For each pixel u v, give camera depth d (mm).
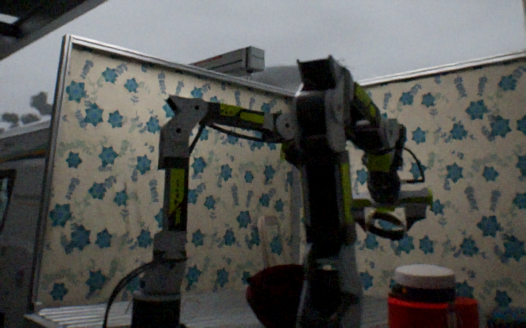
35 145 4967
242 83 1815
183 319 1160
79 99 1405
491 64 1495
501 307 898
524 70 1422
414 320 1015
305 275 738
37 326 1071
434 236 1490
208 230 1600
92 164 1388
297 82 2625
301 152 785
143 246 1436
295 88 2614
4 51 5287
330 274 735
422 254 1503
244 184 1743
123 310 1232
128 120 1495
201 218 1592
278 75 2761
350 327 691
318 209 788
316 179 798
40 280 1208
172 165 1050
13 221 4702
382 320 1204
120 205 1417
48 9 4687
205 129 1682
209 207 1622
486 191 1417
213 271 1577
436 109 1585
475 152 1466
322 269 755
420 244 1515
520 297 1287
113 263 1364
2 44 5548
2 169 5413
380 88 1750
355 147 984
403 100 1676
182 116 1088
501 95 1452
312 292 729
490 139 1444
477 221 1414
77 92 1405
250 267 1680
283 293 968
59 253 1273
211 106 1113
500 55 1462
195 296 1478
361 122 984
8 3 4992
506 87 1447
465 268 1404
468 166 1470
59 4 4501
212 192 1644
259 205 1768
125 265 1386
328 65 798
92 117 1419
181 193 1039
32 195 4563
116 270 1365
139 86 1546
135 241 1423
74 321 1089
